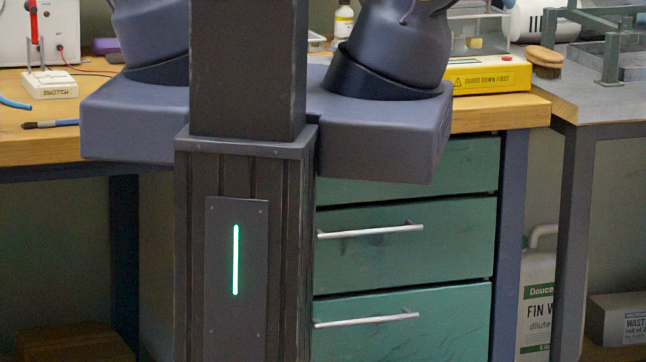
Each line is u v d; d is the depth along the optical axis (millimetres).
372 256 2791
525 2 3213
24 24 2872
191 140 2081
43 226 3162
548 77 2981
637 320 3504
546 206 3551
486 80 2800
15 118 2584
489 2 2855
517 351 3362
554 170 3533
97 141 2200
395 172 2144
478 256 2865
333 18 3253
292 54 2046
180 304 2148
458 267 2857
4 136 2485
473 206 2833
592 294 3657
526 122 2776
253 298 2127
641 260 3678
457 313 2883
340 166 2154
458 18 2828
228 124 2085
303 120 2138
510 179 2843
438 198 3028
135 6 2280
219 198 2096
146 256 3117
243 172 2083
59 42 2902
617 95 2882
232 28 2049
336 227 2751
